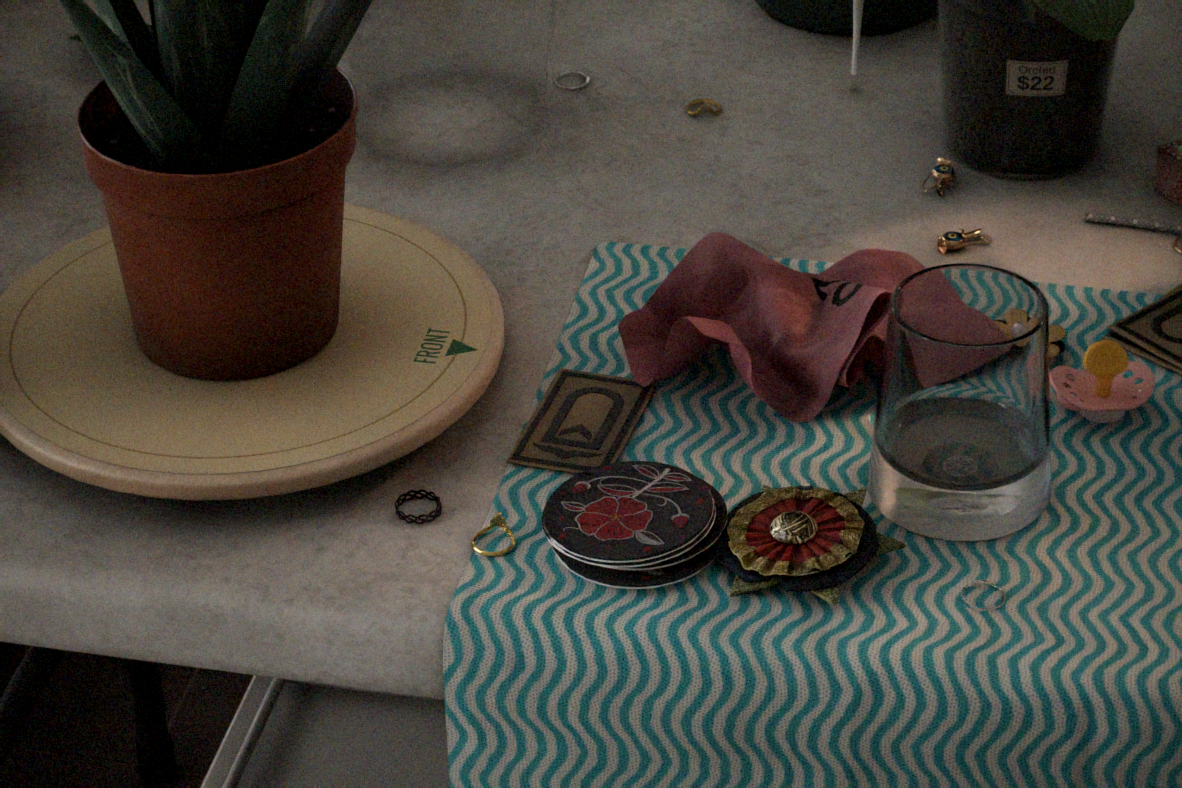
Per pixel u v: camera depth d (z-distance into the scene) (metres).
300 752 1.744
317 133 1.399
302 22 1.316
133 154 1.382
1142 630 1.276
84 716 2.402
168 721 2.399
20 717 2.004
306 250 1.378
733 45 1.742
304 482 1.346
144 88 1.312
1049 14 1.469
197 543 1.344
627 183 1.609
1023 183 1.602
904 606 1.294
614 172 1.619
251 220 1.348
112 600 1.325
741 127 1.659
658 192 1.600
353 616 1.303
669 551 1.304
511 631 1.288
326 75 1.367
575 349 1.471
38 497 1.376
